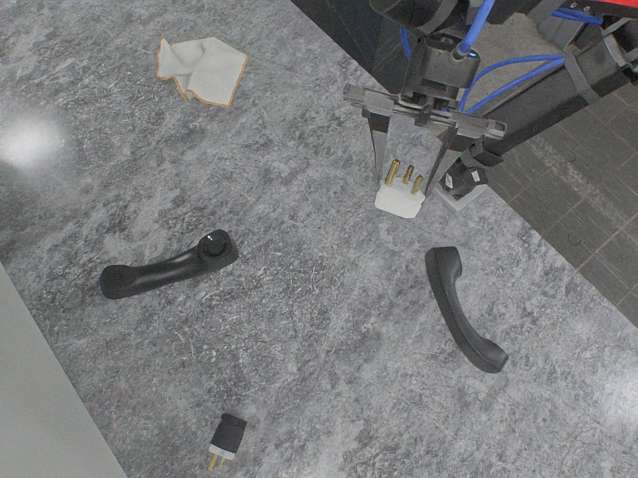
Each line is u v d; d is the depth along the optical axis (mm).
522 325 715
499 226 781
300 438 636
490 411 662
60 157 795
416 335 701
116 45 900
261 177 797
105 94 852
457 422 654
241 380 663
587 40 1894
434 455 635
